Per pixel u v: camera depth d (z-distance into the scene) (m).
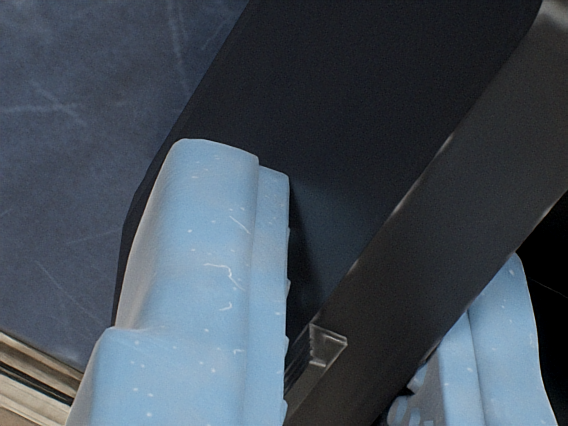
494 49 0.107
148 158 0.227
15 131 0.226
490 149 0.109
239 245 0.124
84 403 0.105
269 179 0.137
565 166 0.110
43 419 0.321
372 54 0.131
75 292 0.244
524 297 0.136
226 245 0.124
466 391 0.119
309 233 0.128
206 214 0.127
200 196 0.129
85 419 0.102
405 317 0.120
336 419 0.127
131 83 0.219
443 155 0.110
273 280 0.122
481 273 0.117
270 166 0.146
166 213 0.127
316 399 0.126
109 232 0.236
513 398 0.120
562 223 0.226
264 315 0.118
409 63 0.122
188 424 0.102
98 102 0.222
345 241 0.120
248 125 0.159
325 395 0.125
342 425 0.128
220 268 0.120
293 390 0.119
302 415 0.127
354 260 0.117
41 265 0.241
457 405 0.117
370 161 0.121
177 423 0.102
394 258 0.116
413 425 0.121
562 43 0.104
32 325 0.249
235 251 0.123
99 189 0.231
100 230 0.236
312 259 0.125
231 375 0.108
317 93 0.141
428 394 0.122
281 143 0.145
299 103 0.145
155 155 0.224
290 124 0.145
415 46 0.122
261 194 0.134
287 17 0.161
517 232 0.114
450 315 0.120
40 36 0.216
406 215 0.113
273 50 0.161
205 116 0.177
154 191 0.137
